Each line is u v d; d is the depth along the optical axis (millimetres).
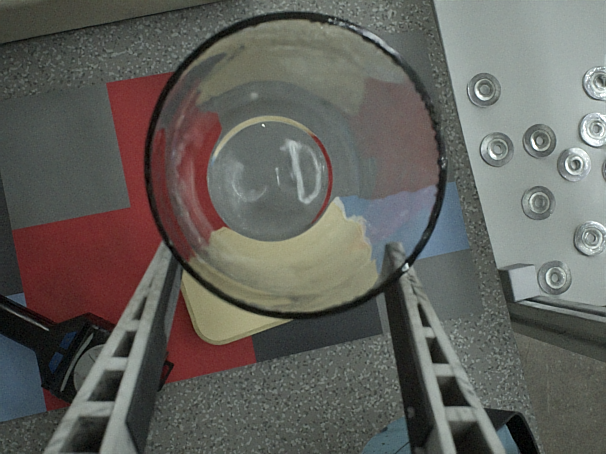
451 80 635
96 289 409
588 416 1384
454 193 440
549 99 646
